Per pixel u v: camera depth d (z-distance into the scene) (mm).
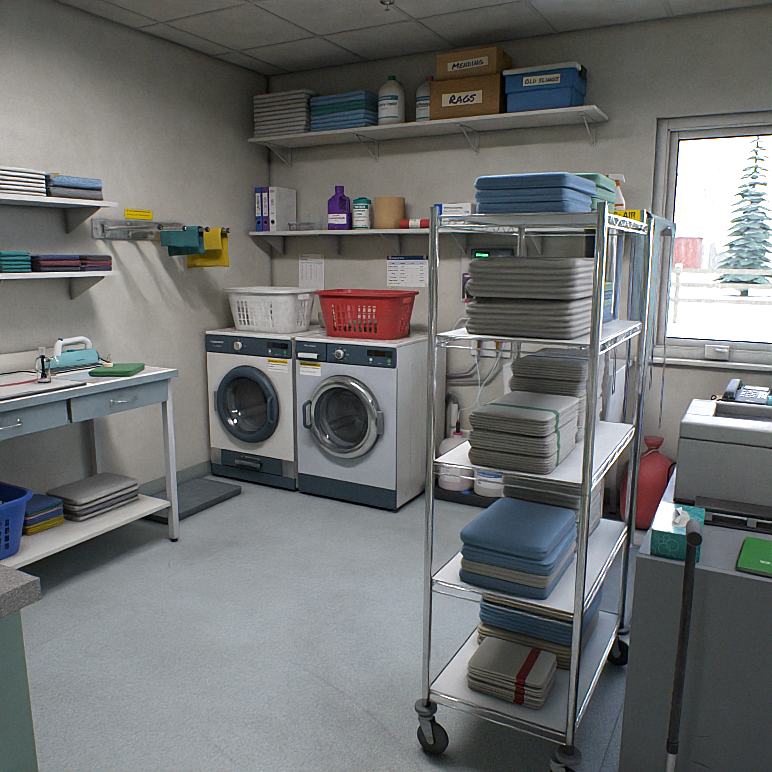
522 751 2055
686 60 3576
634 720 1744
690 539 1414
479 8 3474
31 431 2771
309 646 2616
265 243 4978
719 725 1643
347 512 3997
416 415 4113
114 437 3947
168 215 4152
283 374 4212
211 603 2937
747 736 1615
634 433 2325
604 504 4136
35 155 3364
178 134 4161
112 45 3690
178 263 4259
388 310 3933
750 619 1573
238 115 4606
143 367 3390
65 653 2552
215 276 4557
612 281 2437
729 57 3480
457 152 4254
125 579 3148
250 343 4292
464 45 4102
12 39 3203
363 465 4034
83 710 2229
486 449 1862
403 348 3887
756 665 1582
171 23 3714
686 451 2001
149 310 4091
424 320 4540
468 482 4256
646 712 1726
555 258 1728
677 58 3595
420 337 4129
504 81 3812
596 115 3653
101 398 3058
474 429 1870
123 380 3138
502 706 1954
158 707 2250
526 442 1801
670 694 1689
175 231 3923
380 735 2125
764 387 3484
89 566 3277
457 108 3885
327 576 3194
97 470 3775
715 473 1972
